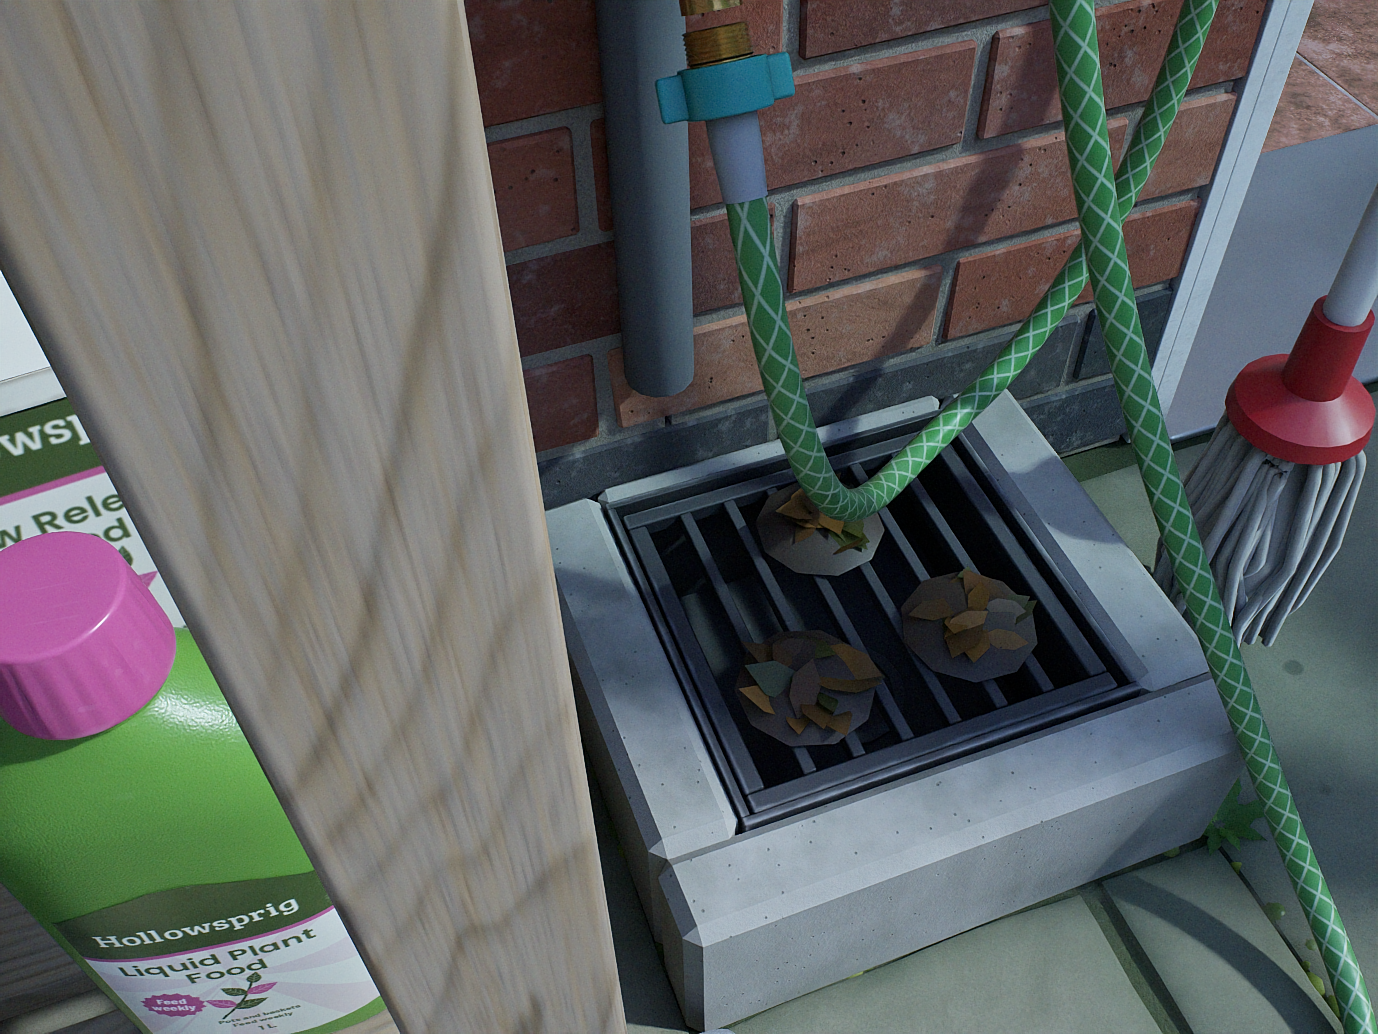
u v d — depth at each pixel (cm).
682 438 83.9
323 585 14.7
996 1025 73.3
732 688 87.3
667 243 66.6
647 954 76.4
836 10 65.1
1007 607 76.5
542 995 24.9
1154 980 75.6
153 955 42.4
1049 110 74.6
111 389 11.9
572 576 79.1
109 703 34.1
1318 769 83.3
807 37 65.7
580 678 75.3
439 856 19.8
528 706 17.8
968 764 70.3
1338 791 82.3
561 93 63.0
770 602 79.3
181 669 36.8
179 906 40.4
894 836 67.6
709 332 77.9
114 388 11.9
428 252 12.0
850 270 78.3
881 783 70.6
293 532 14.0
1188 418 103.0
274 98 10.5
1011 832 68.5
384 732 17.1
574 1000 25.6
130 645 34.0
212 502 13.3
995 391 77.8
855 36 66.6
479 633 16.3
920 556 94.2
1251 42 76.5
